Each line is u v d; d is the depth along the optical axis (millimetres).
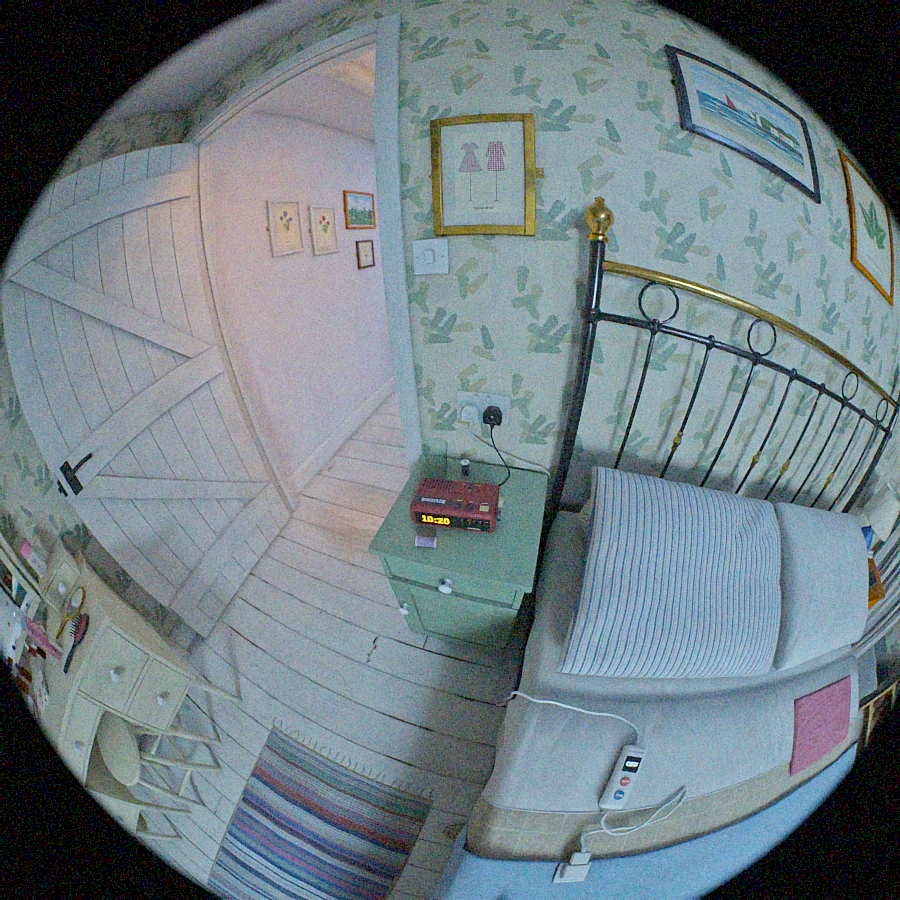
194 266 707
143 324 581
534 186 443
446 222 545
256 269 1093
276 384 1452
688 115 196
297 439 1701
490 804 323
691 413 648
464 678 972
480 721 836
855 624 219
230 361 1051
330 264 1590
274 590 1235
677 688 428
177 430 843
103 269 338
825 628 272
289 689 877
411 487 851
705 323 508
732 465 680
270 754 633
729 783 182
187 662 843
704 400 615
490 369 757
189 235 619
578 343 650
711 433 656
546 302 614
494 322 678
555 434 817
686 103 173
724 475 708
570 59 196
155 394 706
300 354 1579
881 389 229
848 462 456
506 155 414
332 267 1617
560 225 496
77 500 419
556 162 405
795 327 350
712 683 407
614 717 404
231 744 613
